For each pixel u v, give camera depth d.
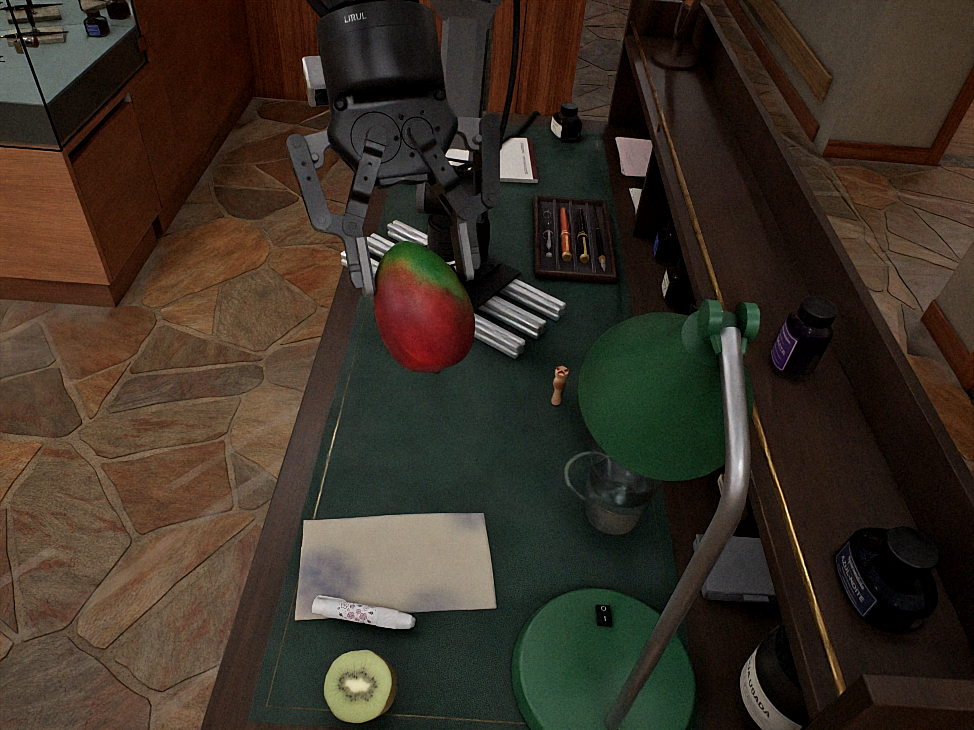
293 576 0.664
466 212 0.468
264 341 2.025
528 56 2.974
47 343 1.961
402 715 0.583
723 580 0.672
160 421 1.791
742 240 0.816
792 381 0.652
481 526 0.716
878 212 2.786
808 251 0.761
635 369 0.440
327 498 0.729
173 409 1.822
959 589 0.493
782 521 0.539
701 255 0.789
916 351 2.191
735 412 0.353
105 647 1.379
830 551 0.523
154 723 1.290
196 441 1.753
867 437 0.608
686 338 0.399
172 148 2.329
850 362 0.659
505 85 3.061
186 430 1.776
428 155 0.454
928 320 2.267
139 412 1.810
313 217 0.445
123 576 1.487
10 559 1.499
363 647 0.621
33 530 1.549
